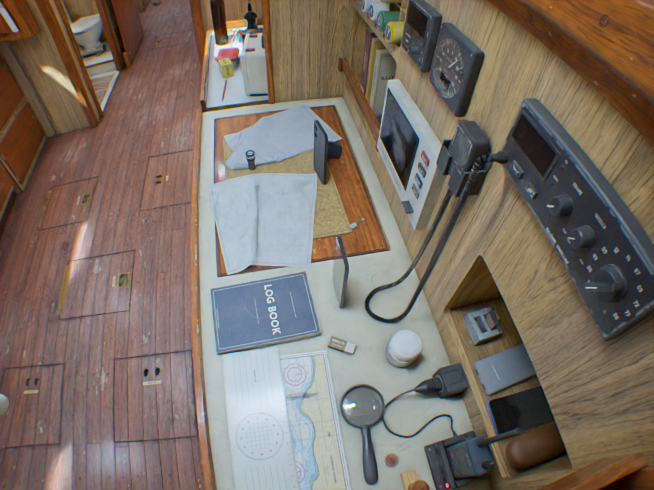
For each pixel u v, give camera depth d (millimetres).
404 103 699
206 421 629
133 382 1433
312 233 899
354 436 639
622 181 284
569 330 381
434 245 730
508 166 425
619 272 276
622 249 274
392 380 704
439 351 741
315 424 645
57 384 1381
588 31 236
